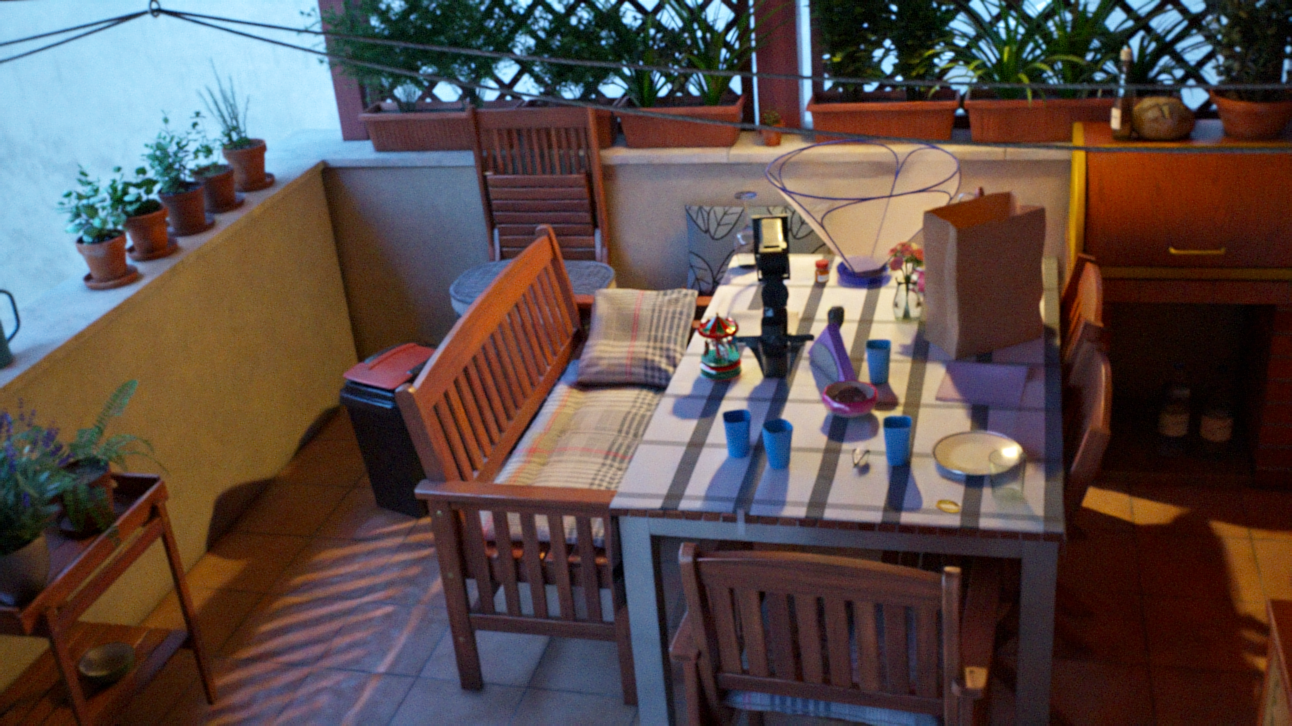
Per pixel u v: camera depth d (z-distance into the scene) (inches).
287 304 198.00
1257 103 158.79
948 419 128.86
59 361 151.13
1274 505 166.24
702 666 112.37
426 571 170.78
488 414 151.15
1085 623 149.56
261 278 190.95
